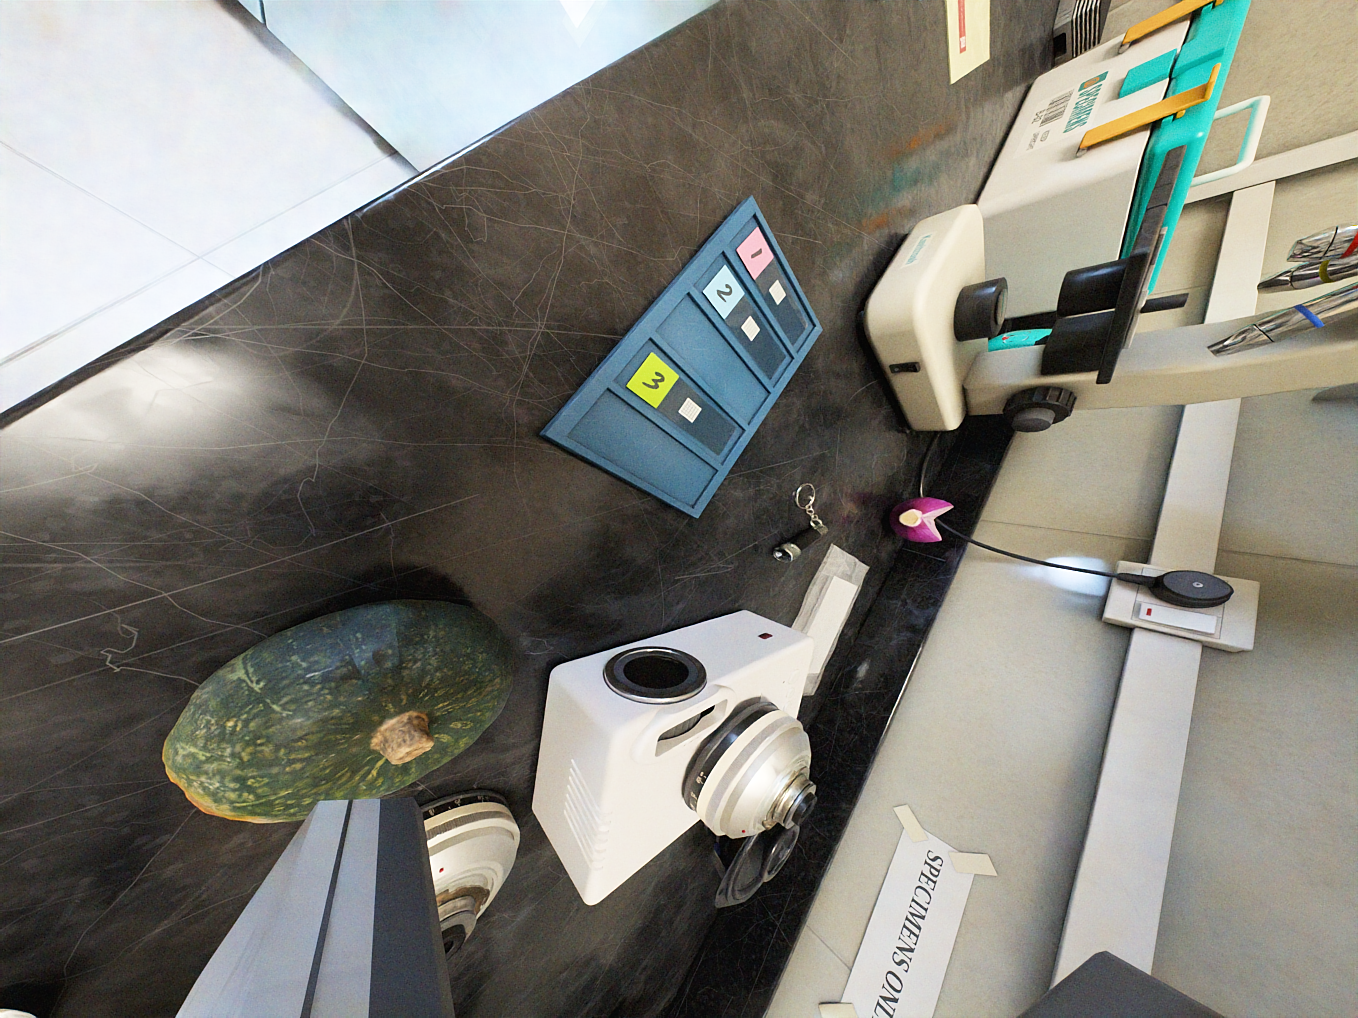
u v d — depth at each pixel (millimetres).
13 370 497
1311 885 249
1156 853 275
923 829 352
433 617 109
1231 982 242
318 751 84
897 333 285
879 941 322
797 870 365
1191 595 324
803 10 193
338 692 86
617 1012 288
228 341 93
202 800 79
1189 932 259
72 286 511
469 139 560
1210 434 426
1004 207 399
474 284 124
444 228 116
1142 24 380
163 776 102
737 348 206
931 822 353
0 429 76
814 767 411
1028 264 450
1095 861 285
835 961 328
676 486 201
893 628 461
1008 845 322
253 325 95
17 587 81
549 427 146
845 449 338
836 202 247
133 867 102
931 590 468
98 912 99
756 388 228
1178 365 279
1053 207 385
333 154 641
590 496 172
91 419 83
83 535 85
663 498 194
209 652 102
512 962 203
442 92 510
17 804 87
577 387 156
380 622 101
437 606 115
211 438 94
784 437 267
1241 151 370
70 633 87
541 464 153
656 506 200
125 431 86
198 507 95
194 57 535
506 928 195
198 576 98
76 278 512
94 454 84
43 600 84
